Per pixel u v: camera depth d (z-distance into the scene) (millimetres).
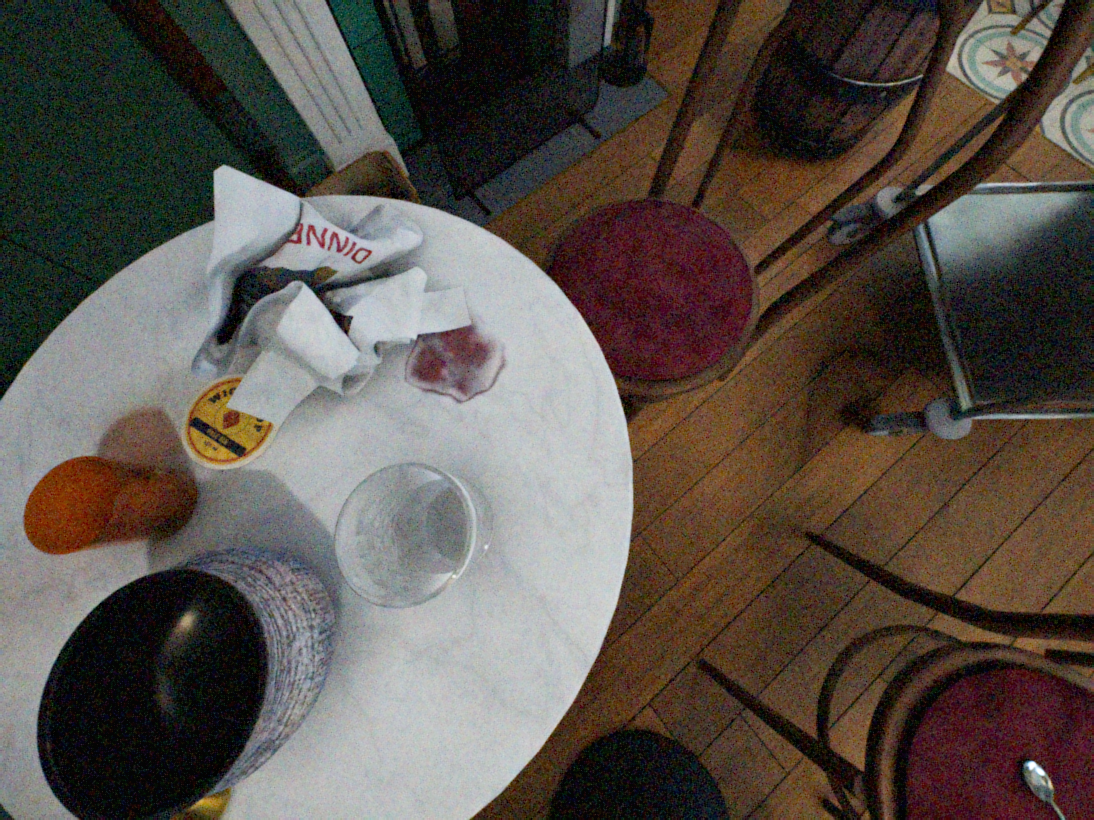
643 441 1086
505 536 327
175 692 284
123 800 218
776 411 1101
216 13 836
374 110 1108
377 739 294
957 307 934
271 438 350
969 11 945
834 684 667
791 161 1303
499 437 347
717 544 1019
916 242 989
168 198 959
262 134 1162
